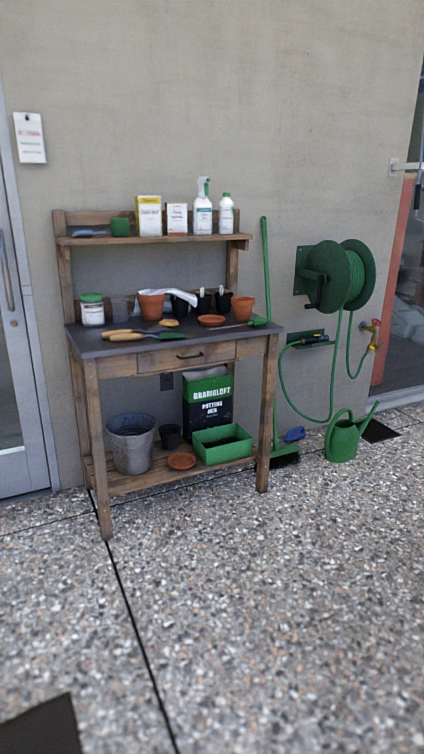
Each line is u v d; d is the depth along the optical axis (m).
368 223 2.443
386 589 1.685
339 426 2.560
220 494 2.199
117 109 1.732
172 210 1.833
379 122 2.248
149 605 1.606
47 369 1.975
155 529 1.967
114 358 1.638
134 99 1.745
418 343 4.398
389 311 3.030
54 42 1.575
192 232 2.036
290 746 1.204
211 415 2.218
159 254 2.006
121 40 1.658
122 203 1.862
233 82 1.880
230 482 2.291
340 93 2.103
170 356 1.734
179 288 2.105
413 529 1.988
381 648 1.466
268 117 1.997
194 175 1.948
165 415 2.323
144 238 1.767
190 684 1.351
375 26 2.060
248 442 2.120
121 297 1.967
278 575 1.740
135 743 1.206
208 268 2.133
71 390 2.056
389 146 2.324
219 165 1.979
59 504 2.114
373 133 2.256
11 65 1.546
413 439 2.715
